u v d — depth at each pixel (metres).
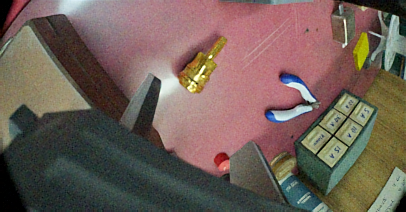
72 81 0.084
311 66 0.282
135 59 0.166
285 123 0.310
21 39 0.059
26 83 0.068
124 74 0.167
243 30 0.202
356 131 0.292
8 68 0.059
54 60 0.074
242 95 0.239
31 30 0.061
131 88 0.175
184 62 0.189
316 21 0.248
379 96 0.453
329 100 0.360
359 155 0.371
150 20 0.157
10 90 0.063
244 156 0.112
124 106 0.149
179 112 0.210
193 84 0.172
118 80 0.166
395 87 0.430
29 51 0.064
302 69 0.274
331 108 0.361
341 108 0.345
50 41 0.075
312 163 0.322
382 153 0.341
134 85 0.175
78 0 0.120
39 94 0.075
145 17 0.154
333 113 0.349
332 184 0.325
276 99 0.272
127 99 0.172
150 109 0.064
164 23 0.164
